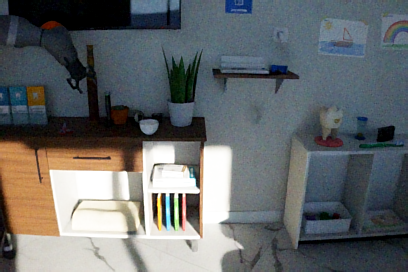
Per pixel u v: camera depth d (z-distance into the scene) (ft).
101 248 6.331
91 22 5.871
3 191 5.674
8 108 5.871
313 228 6.393
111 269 5.768
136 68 6.340
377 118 6.753
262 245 6.538
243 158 6.921
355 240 6.574
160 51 6.263
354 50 6.331
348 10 6.112
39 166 5.549
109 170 5.598
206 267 5.909
